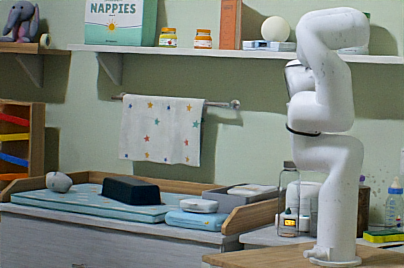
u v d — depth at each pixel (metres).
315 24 2.329
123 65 3.593
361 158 2.392
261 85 3.375
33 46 3.504
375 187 3.213
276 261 2.390
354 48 3.103
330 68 2.300
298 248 2.574
